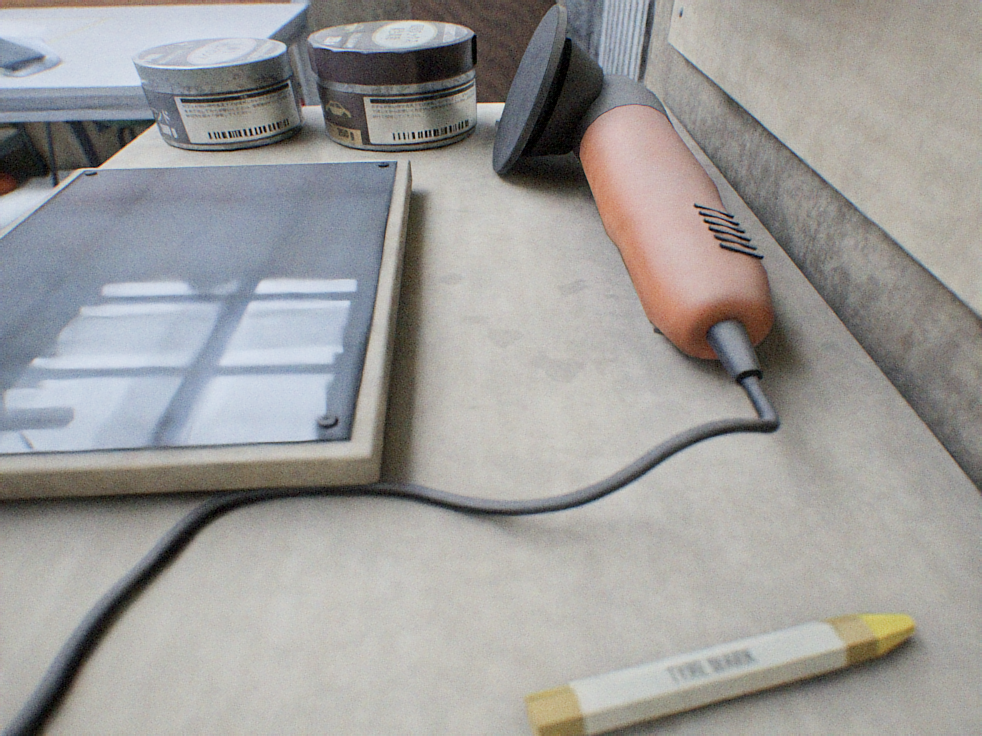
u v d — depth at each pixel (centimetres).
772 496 22.5
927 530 21.3
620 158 34.6
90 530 21.7
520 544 21.0
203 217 36.0
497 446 24.7
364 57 45.6
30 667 18.0
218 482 21.9
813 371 28.1
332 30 51.4
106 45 121.1
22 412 23.0
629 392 27.1
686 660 16.7
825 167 30.6
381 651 18.2
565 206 42.3
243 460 21.2
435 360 29.1
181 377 24.5
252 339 26.4
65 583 20.1
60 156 263.7
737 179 44.9
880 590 19.5
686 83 55.5
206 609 19.3
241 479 21.8
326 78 48.7
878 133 26.4
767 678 16.7
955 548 20.7
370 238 33.7
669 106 60.8
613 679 16.4
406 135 49.9
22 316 28.1
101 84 98.1
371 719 16.7
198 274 30.8
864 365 28.4
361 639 18.5
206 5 157.7
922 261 23.9
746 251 26.1
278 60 50.3
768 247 37.4
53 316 28.0
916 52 24.0
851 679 17.4
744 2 39.5
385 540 21.2
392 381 27.9
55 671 17.3
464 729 16.5
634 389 27.3
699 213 28.3
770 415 22.0
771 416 21.8
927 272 25.7
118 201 38.0
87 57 113.1
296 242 33.4
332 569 20.4
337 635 18.6
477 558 20.6
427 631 18.7
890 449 24.3
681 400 26.7
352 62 46.4
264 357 25.4
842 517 21.8
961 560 20.4
